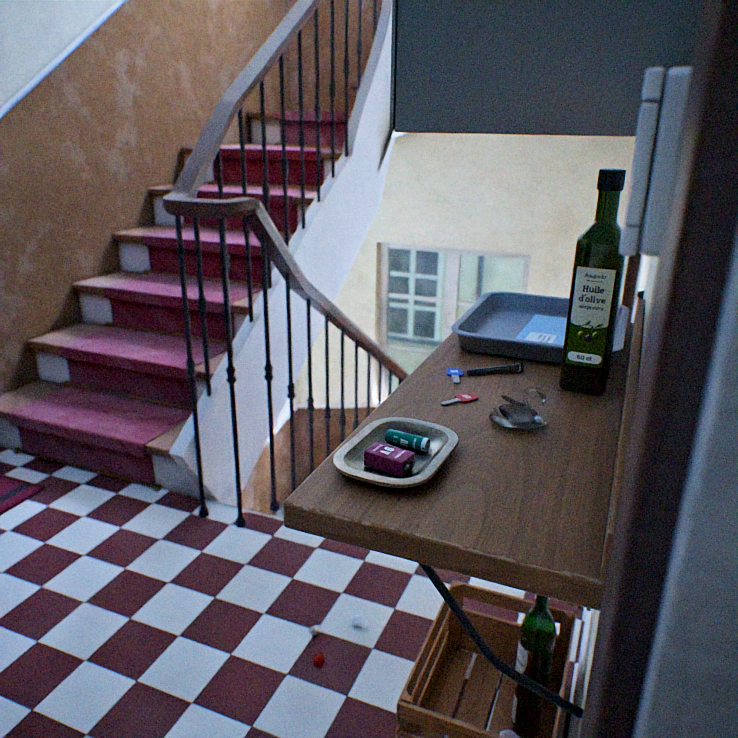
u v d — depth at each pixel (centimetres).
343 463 65.9
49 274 270.7
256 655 157.0
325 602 174.4
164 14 309.9
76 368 262.4
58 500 219.5
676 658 19.8
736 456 17.2
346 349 467.0
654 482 20.3
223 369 218.3
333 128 265.4
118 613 169.8
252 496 455.3
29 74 249.3
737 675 19.2
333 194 269.9
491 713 142.3
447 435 72.2
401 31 45.9
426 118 47.1
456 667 153.3
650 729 20.9
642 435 20.4
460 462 69.6
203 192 304.1
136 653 157.2
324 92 413.0
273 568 187.4
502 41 43.6
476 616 153.4
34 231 261.0
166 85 318.0
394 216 421.6
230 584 180.8
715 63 16.4
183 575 184.2
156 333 274.0
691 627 19.2
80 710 141.9
